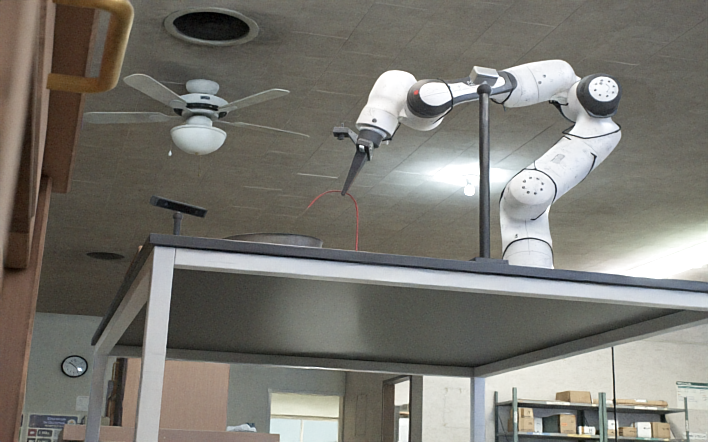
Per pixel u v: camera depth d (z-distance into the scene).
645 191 8.114
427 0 5.159
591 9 5.203
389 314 2.247
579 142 2.566
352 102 6.492
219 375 6.125
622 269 10.732
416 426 12.038
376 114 2.539
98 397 2.760
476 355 2.810
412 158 7.504
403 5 5.218
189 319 2.381
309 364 2.930
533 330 2.394
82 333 14.306
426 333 2.478
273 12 5.333
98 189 8.478
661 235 9.381
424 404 11.938
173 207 2.942
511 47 5.657
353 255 1.769
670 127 6.757
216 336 2.616
